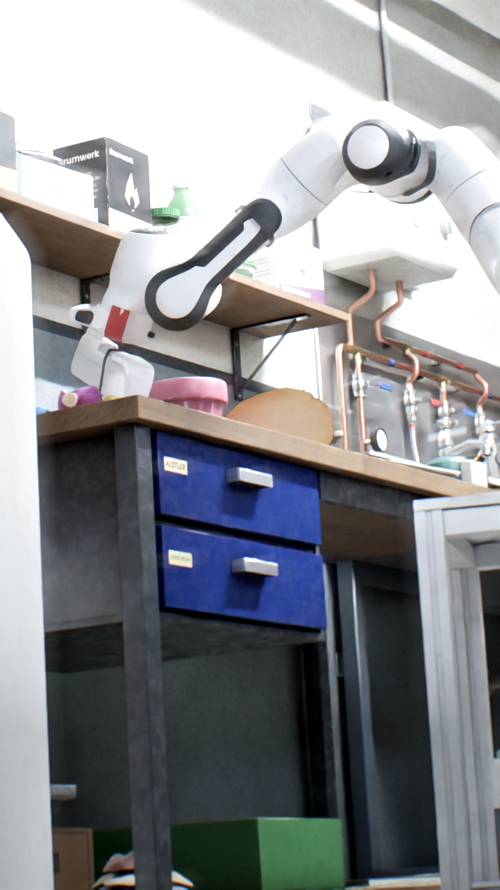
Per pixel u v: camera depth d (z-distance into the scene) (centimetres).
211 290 369.6
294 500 381.0
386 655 518.9
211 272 369.4
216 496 361.6
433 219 535.1
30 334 257.2
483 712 354.0
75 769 415.4
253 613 363.2
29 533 245.8
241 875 369.6
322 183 371.9
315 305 482.2
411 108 589.9
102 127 469.1
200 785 447.0
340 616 501.3
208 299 369.9
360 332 539.4
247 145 516.3
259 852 369.0
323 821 388.4
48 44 459.4
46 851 237.9
